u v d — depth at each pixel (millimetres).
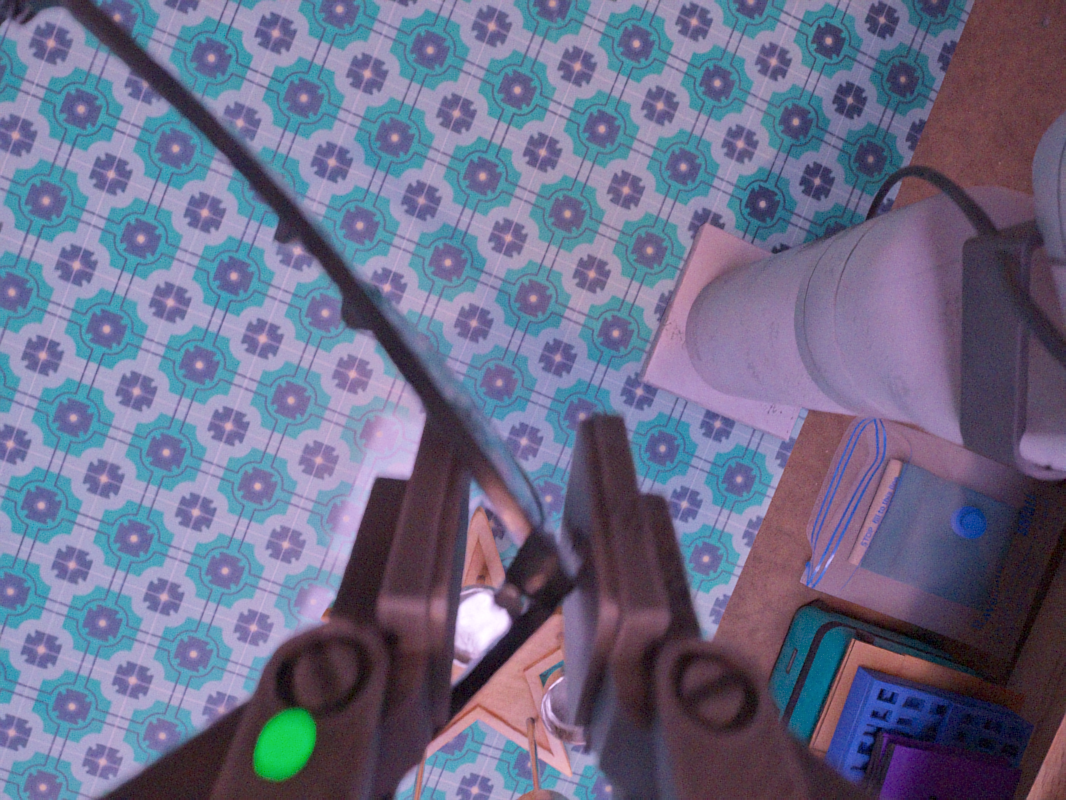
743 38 401
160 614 389
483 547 391
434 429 84
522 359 401
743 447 421
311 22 373
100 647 387
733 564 426
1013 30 1285
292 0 371
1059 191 131
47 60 359
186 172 372
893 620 1354
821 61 407
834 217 416
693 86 400
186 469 384
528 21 386
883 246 208
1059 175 130
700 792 50
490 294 396
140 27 363
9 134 360
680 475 417
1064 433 151
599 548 70
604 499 77
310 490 393
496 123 389
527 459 406
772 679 1301
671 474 417
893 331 200
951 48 416
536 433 405
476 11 382
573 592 86
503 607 80
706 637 63
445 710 75
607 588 65
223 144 87
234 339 382
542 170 394
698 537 422
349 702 55
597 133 396
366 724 52
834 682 1108
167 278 375
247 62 371
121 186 369
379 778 62
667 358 398
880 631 1279
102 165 367
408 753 65
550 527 98
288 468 391
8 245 364
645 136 399
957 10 414
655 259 405
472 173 389
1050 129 142
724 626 1314
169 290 376
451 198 389
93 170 366
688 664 62
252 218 378
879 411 236
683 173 403
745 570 1309
